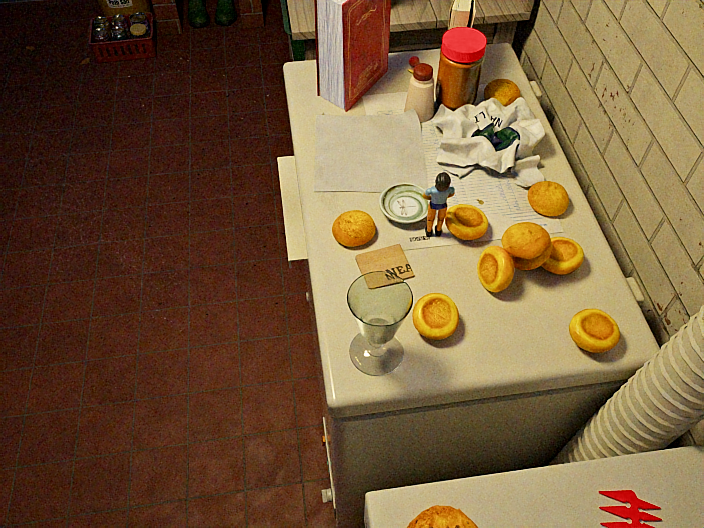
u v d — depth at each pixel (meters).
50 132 2.558
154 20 3.017
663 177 1.097
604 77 1.254
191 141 2.528
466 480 0.887
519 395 1.031
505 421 1.097
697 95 0.986
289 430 1.819
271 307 2.065
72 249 2.207
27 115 2.619
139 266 2.164
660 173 1.105
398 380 0.977
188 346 1.981
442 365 0.992
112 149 2.501
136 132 2.559
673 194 1.075
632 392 0.936
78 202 2.336
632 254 1.225
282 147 2.507
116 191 2.369
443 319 1.002
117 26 2.784
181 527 1.664
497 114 1.290
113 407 1.862
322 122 1.323
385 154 1.266
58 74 2.777
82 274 2.144
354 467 1.171
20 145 2.514
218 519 1.676
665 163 1.087
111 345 1.984
